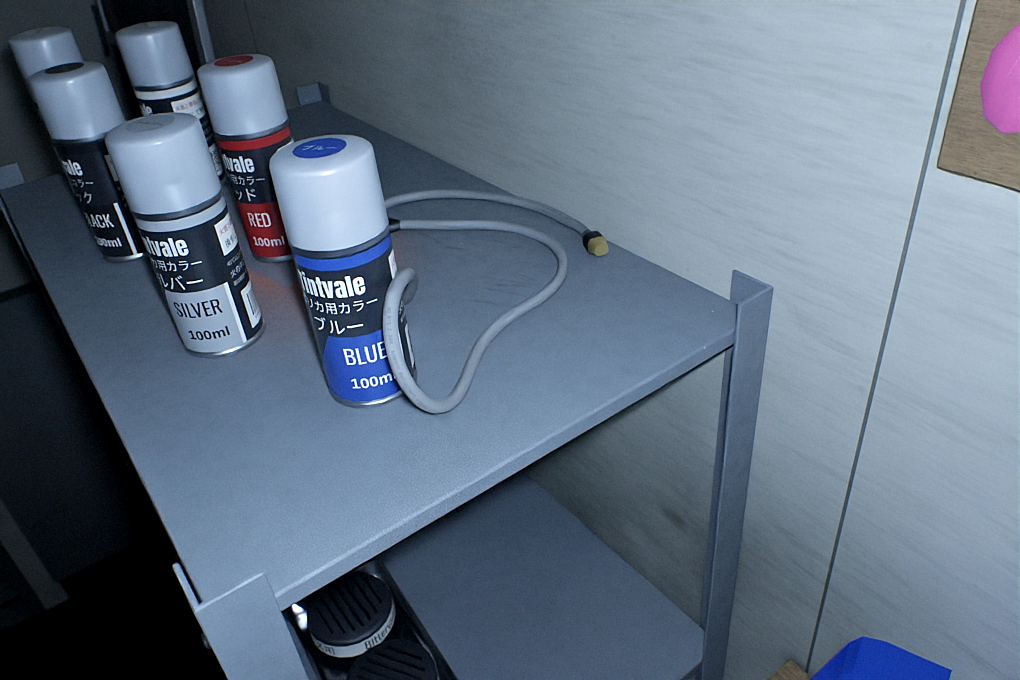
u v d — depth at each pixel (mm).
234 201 685
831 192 411
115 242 593
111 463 2103
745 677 674
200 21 1083
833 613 546
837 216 414
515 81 599
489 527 800
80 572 2183
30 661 2040
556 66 552
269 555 351
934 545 450
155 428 433
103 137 554
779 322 478
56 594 2170
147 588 2207
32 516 2033
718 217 484
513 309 489
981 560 427
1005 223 345
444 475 384
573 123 562
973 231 358
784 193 436
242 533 364
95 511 2134
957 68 336
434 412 402
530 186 640
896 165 376
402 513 366
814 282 444
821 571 538
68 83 528
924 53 344
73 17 1630
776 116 420
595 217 586
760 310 467
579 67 533
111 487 2133
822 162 408
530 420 413
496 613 715
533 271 542
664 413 615
